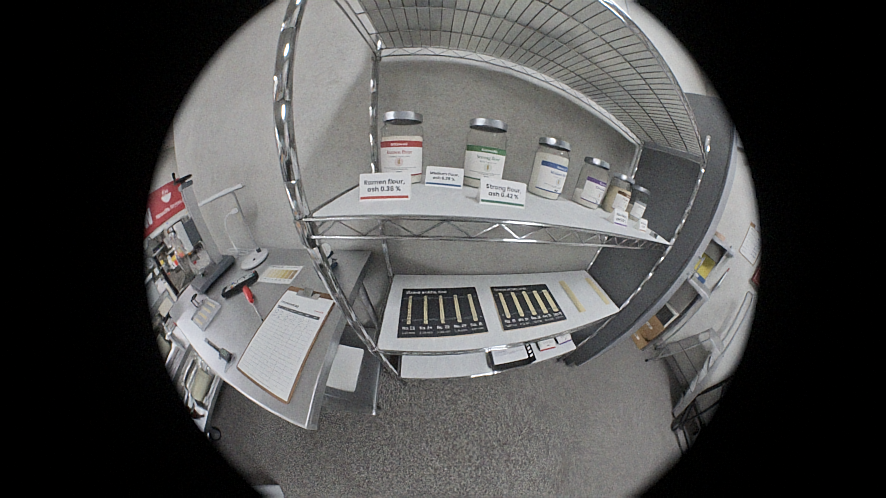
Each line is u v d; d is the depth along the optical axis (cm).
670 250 30.6
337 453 32.7
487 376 86.0
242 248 47.0
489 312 55.0
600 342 65.8
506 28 13.9
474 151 28.8
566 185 52.9
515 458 41.0
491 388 79.1
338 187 46.1
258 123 23.5
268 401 11.7
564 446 40.5
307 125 31.5
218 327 15.5
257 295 31.0
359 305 83.5
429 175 31.0
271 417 30.2
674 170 25.4
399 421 58.2
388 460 38.0
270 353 19.9
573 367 85.3
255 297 30.1
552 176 31.6
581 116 36.6
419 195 24.7
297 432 32.3
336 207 18.8
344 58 21.8
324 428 42.0
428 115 37.5
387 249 58.2
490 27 14.5
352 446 39.3
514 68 29.0
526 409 65.7
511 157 46.6
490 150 27.7
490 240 20.3
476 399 73.2
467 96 34.8
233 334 17.6
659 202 36.5
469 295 60.1
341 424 47.8
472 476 34.2
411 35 18.0
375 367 69.0
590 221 25.4
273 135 28.8
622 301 57.1
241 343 17.4
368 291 76.9
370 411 47.3
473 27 15.2
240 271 35.8
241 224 43.0
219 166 23.0
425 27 15.5
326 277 21.5
